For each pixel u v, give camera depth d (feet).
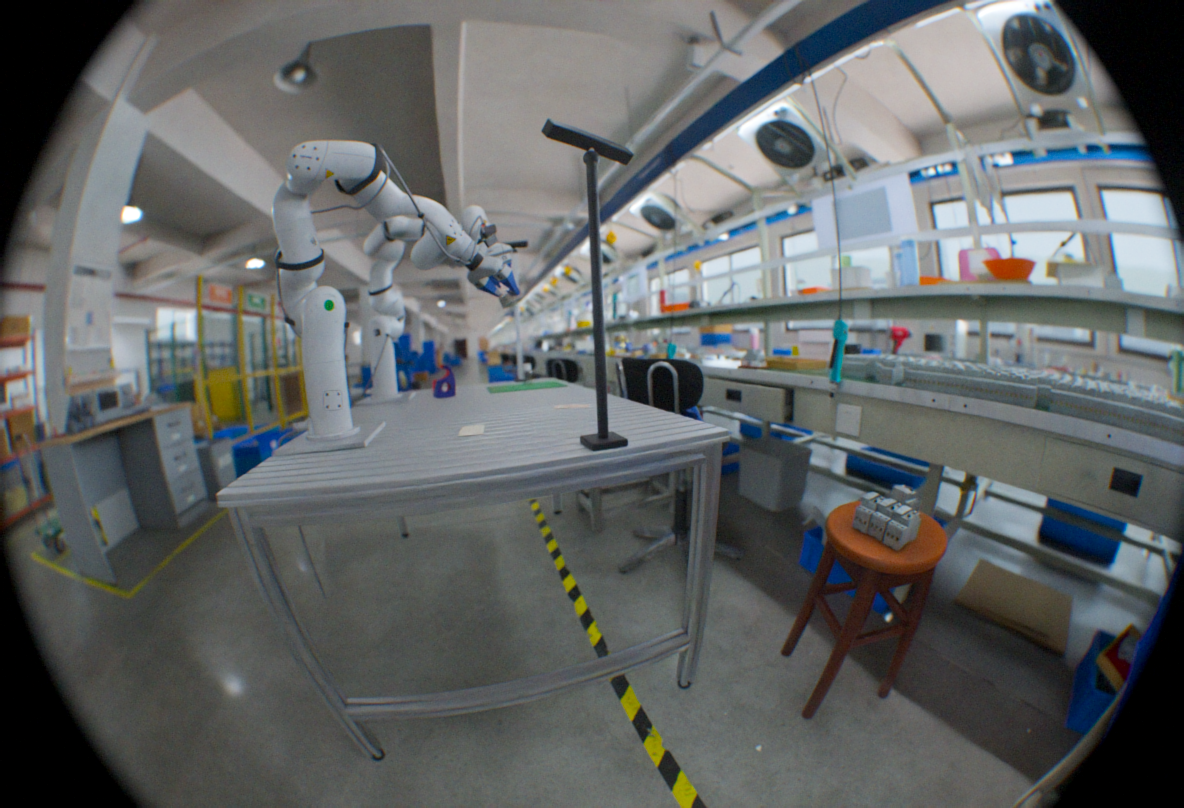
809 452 5.382
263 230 13.071
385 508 1.433
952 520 3.101
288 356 21.803
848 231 4.451
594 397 3.521
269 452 7.645
